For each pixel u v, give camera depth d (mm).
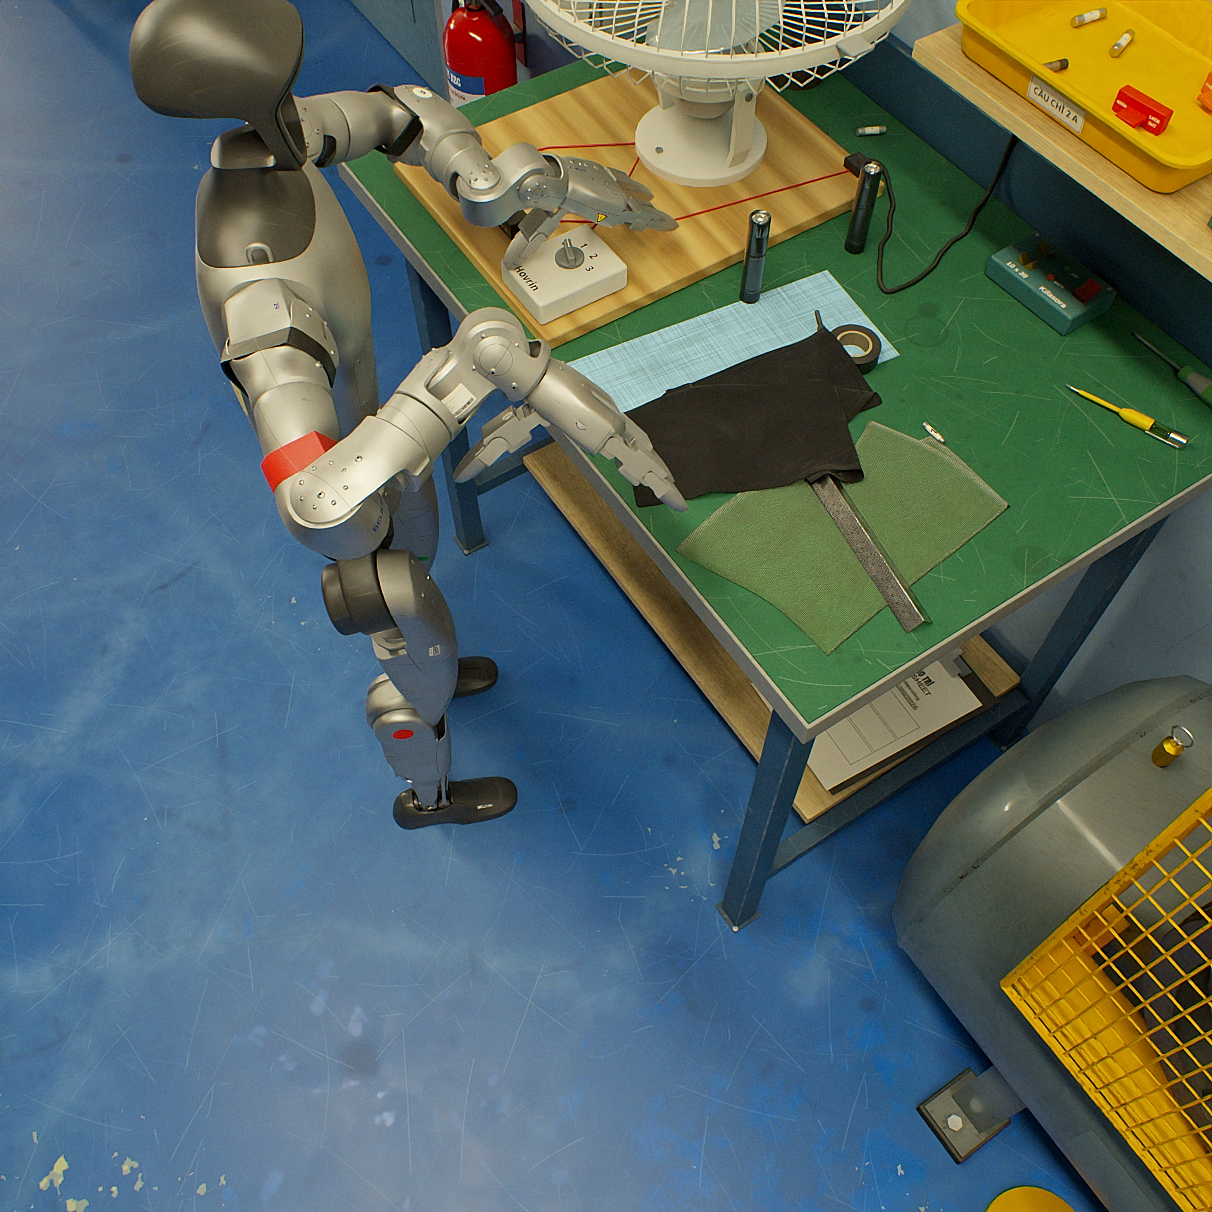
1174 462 1253
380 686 1631
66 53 3083
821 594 1160
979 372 1323
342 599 1347
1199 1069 923
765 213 1291
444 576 2195
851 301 1382
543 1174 1652
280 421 935
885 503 1220
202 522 2263
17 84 3011
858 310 1374
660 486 997
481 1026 1759
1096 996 1152
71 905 1859
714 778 1976
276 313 988
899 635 1137
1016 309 1376
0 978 1798
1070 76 1134
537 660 2098
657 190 1460
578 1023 1762
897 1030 1756
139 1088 1713
